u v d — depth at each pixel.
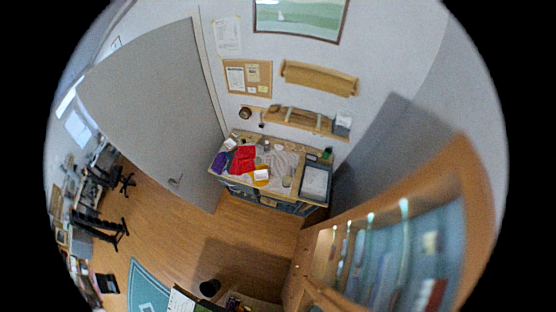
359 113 0.883
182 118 0.881
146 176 1.987
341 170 1.551
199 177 1.312
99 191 1.381
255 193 1.432
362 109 0.845
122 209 1.567
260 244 1.626
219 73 0.911
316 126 0.927
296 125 0.956
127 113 0.415
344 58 0.602
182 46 0.573
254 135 1.406
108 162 1.860
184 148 0.998
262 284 1.348
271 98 1.013
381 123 0.866
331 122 0.999
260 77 0.875
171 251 1.422
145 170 0.637
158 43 0.392
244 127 1.416
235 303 1.016
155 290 0.999
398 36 0.323
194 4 0.379
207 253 1.499
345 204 1.437
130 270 1.021
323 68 0.697
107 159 1.813
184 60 0.660
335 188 1.936
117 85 0.286
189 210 1.778
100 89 0.193
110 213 1.441
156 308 0.801
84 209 0.940
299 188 1.076
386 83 0.607
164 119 0.709
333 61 0.645
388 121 0.822
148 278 1.076
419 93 0.498
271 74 0.831
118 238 1.252
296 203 1.472
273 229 1.736
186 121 0.935
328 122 0.996
